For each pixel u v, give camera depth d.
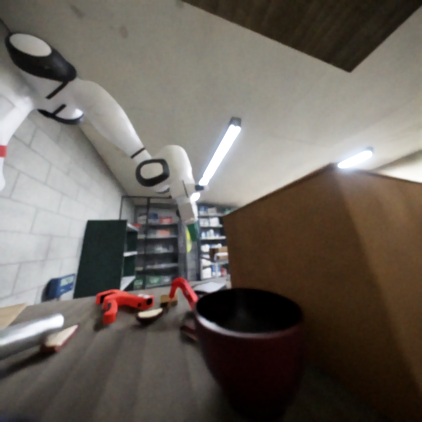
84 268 1.506
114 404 0.129
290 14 0.287
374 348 0.114
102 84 1.107
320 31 0.313
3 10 0.747
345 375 0.131
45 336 0.197
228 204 4.749
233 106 1.351
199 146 1.870
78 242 1.505
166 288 0.481
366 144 2.046
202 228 4.600
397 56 1.047
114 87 1.132
